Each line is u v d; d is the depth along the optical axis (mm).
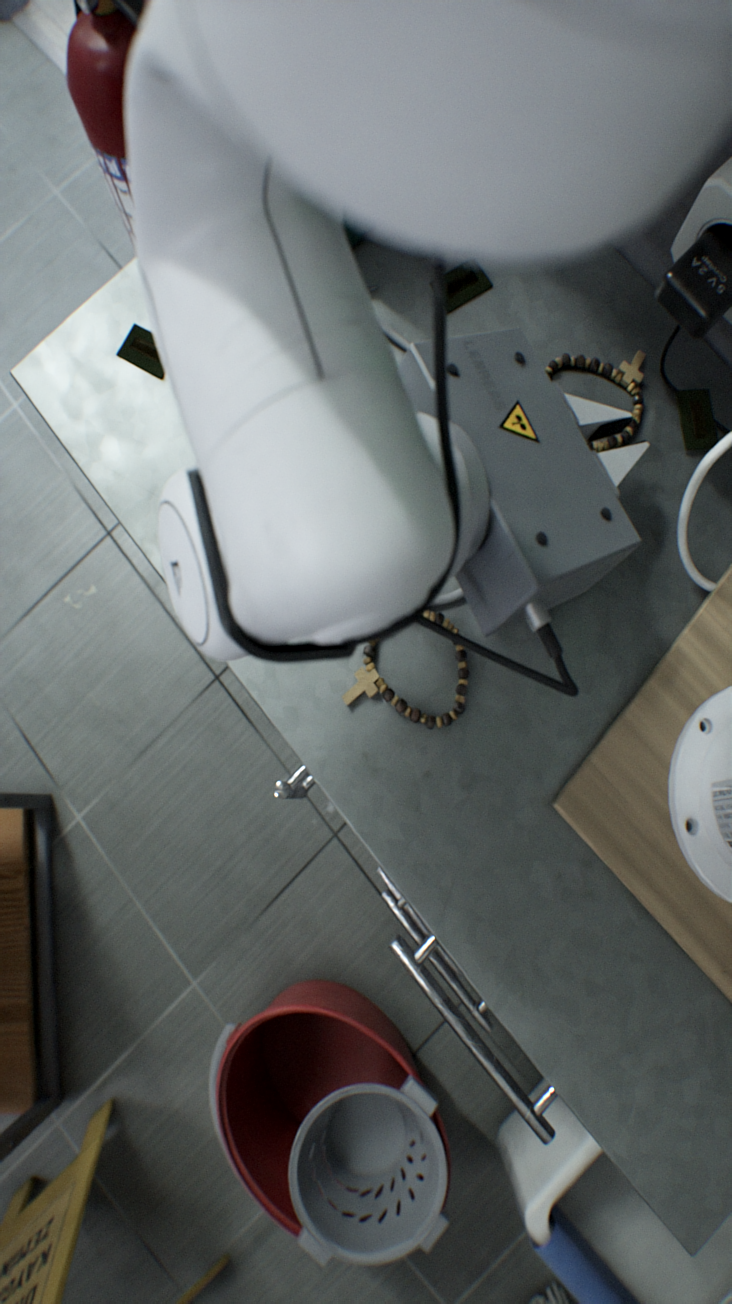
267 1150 1019
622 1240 1051
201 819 1265
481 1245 1132
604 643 443
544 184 77
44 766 1283
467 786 428
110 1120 1173
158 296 215
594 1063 398
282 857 1253
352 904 1238
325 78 72
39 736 1293
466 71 65
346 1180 997
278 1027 1198
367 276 490
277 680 440
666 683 429
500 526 326
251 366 198
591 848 418
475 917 414
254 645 264
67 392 476
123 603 1337
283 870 1249
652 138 73
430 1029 1199
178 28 92
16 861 1191
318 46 69
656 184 83
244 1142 970
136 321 486
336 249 214
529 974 408
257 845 1257
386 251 494
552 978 407
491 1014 1203
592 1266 869
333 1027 1197
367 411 199
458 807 425
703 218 369
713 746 405
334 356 199
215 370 202
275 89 77
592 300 486
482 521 328
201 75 90
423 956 483
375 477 195
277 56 74
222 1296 1118
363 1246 894
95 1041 1197
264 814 1266
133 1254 1130
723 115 76
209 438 209
